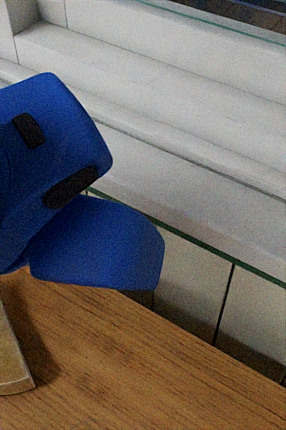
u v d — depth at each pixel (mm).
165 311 652
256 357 594
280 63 398
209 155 431
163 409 464
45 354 501
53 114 246
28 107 247
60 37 500
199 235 411
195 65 448
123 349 504
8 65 526
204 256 514
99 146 242
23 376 454
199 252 515
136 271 289
